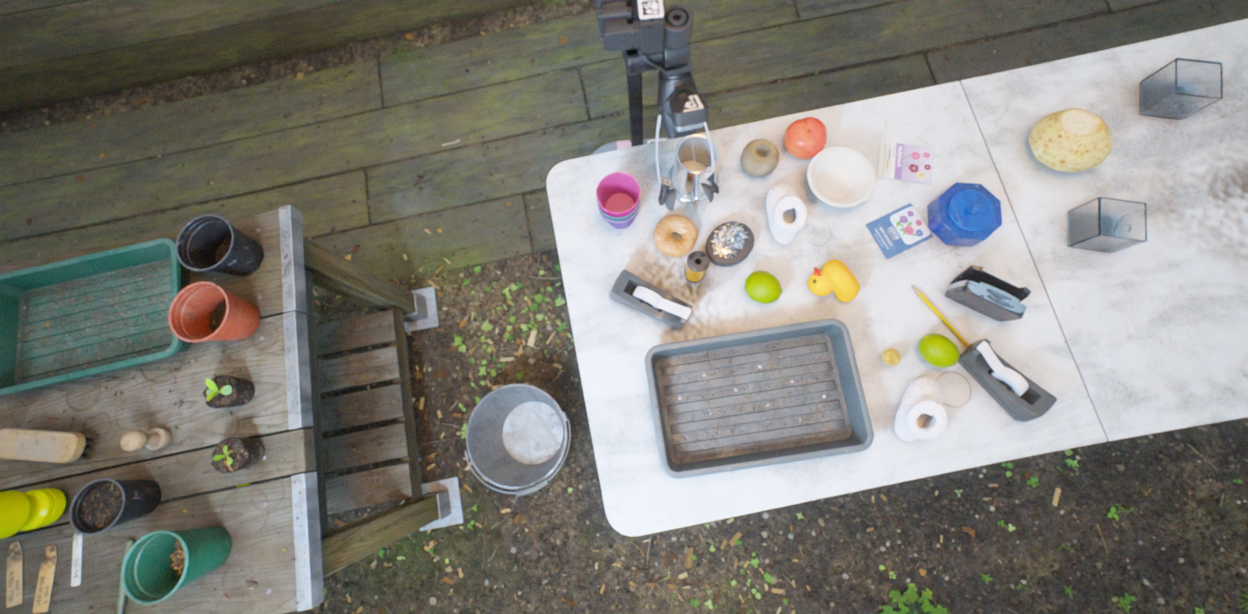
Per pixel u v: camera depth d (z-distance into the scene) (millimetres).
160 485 997
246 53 2098
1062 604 1564
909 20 2034
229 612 939
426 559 1686
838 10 2062
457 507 1714
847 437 1002
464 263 1910
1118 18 1985
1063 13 2004
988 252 1070
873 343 1041
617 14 718
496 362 1823
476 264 1909
